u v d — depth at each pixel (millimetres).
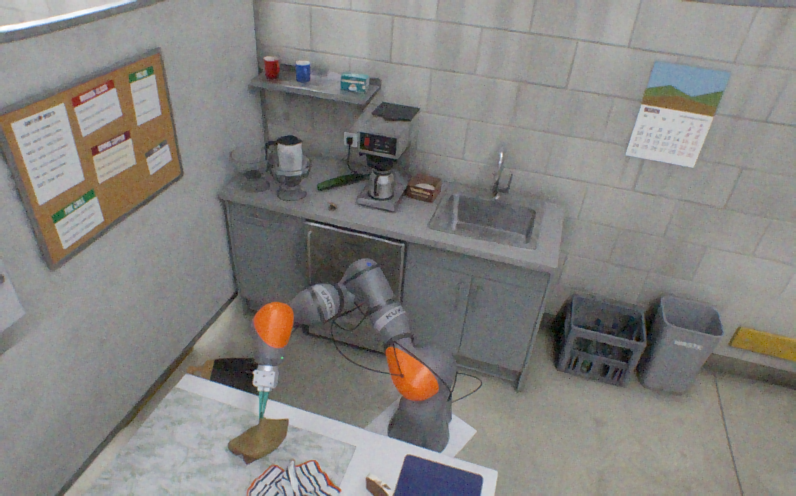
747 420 2903
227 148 2884
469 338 2902
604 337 2913
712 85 2387
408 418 1946
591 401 2968
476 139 2889
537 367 3155
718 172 2587
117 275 2287
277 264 3054
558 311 3334
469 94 2768
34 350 1939
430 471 1762
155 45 2190
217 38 2580
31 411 1986
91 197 2023
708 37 2295
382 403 2883
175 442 1797
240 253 3100
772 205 2588
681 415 2913
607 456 2683
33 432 2017
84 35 1842
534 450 2694
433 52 2709
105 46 1942
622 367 2985
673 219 2788
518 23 2512
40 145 1753
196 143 2613
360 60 2852
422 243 2605
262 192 2864
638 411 2925
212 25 2519
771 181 2530
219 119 2753
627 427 2834
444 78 2764
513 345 2831
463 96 2784
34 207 1786
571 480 2565
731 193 2624
